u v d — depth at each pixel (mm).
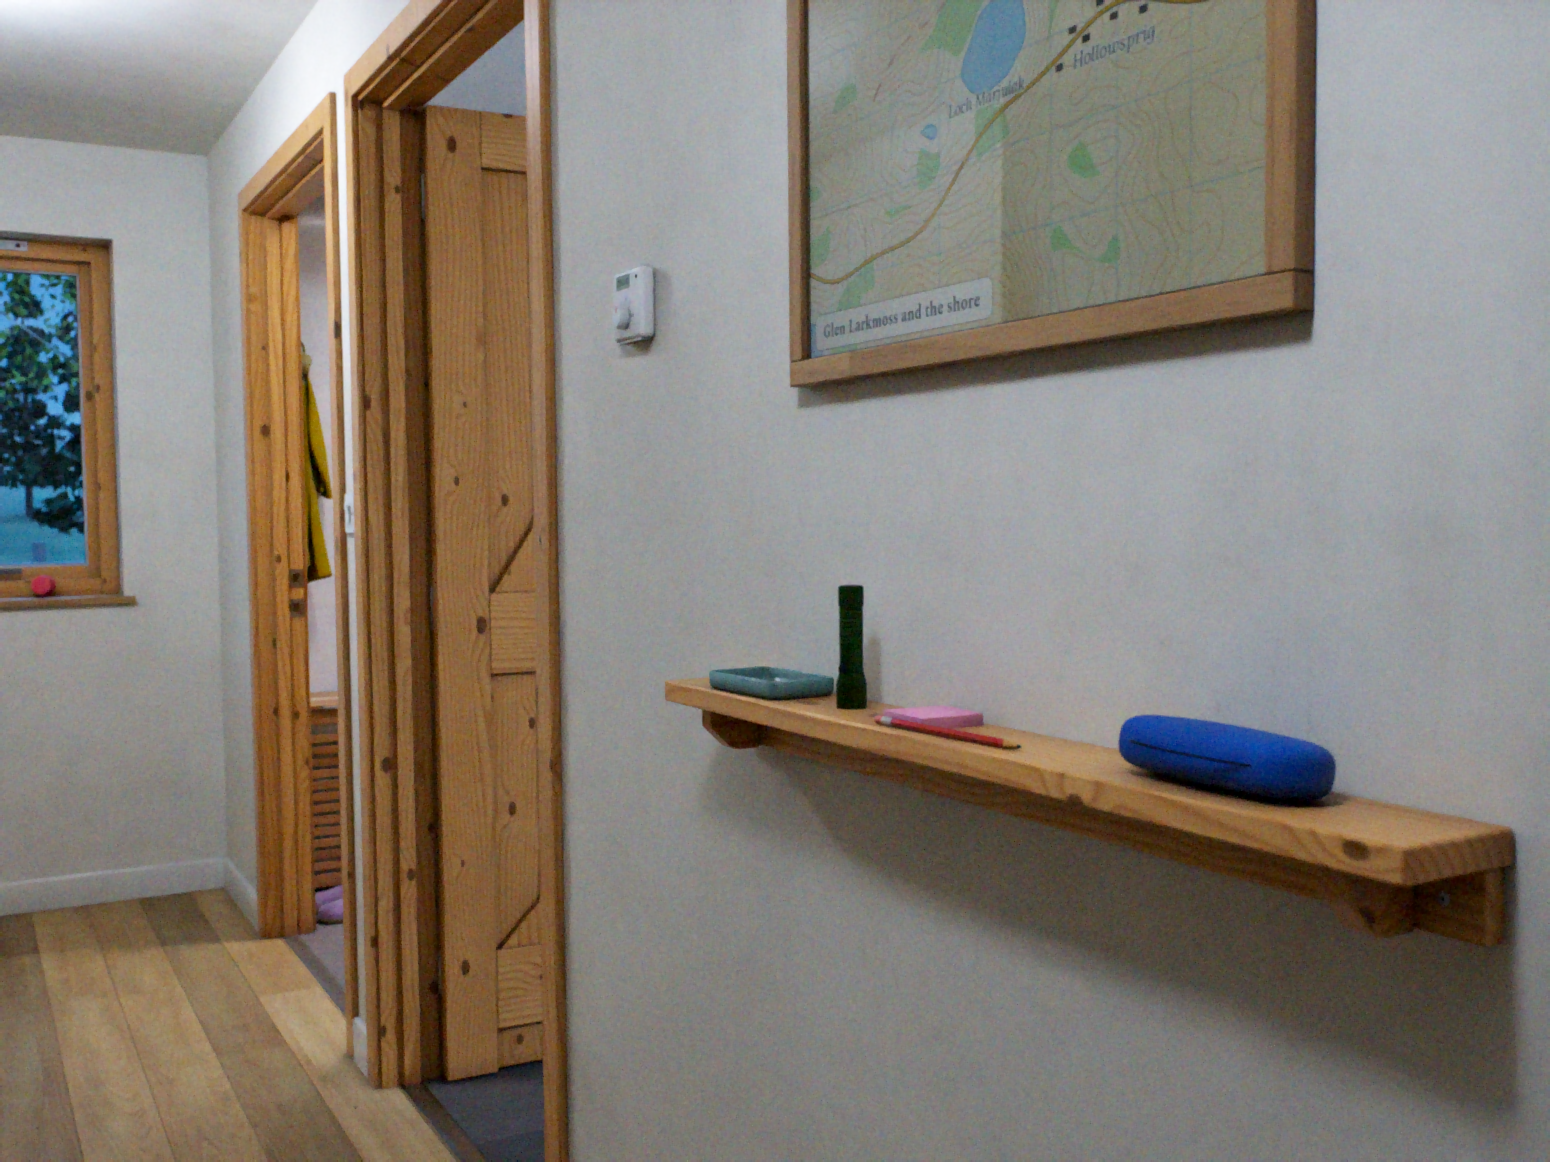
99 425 4590
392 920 3025
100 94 3898
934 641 1274
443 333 2977
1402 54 849
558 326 2024
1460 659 830
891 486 1324
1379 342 870
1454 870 778
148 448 4534
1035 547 1151
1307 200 902
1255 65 931
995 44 1157
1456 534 829
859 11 1325
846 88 1348
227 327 4359
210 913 4380
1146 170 1018
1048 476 1135
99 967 3866
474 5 2383
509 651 3070
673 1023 1772
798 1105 1511
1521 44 785
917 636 1296
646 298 1737
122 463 4499
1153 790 917
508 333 3062
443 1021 3063
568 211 1978
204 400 4609
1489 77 802
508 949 3097
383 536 2984
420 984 3060
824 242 1390
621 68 1810
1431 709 847
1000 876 1204
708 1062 1691
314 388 4774
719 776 1642
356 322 2948
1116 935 1086
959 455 1234
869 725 1202
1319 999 925
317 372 4777
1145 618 1048
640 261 1780
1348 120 883
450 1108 2930
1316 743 920
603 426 1898
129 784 4546
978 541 1215
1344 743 901
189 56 3583
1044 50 1107
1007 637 1186
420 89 2805
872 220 1318
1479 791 822
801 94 1405
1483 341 811
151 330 4524
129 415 4503
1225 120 954
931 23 1230
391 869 3020
